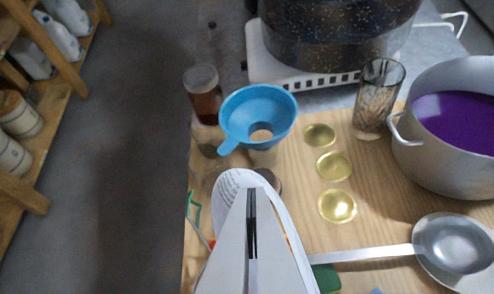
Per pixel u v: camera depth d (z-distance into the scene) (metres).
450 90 0.584
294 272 0.102
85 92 2.203
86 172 1.832
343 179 0.591
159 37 2.530
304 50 0.610
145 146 1.879
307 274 0.205
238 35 0.914
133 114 2.057
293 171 0.621
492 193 0.493
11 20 1.778
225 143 0.503
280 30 0.614
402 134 0.533
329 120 0.681
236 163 0.654
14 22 1.762
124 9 2.874
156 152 1.838
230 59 0.857
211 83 0.624
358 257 0.473
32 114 1.848
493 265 0.472
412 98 0.572
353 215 0.549
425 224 0.512
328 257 0.483
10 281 1.519
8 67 2.047
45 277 1.500
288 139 0.669
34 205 1.627
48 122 1.939
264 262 0.107
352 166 0.607
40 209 1.663
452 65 0.540
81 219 1.652
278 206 0.185
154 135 1.920
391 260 0.500
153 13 2.757
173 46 2.430
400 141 0.486
